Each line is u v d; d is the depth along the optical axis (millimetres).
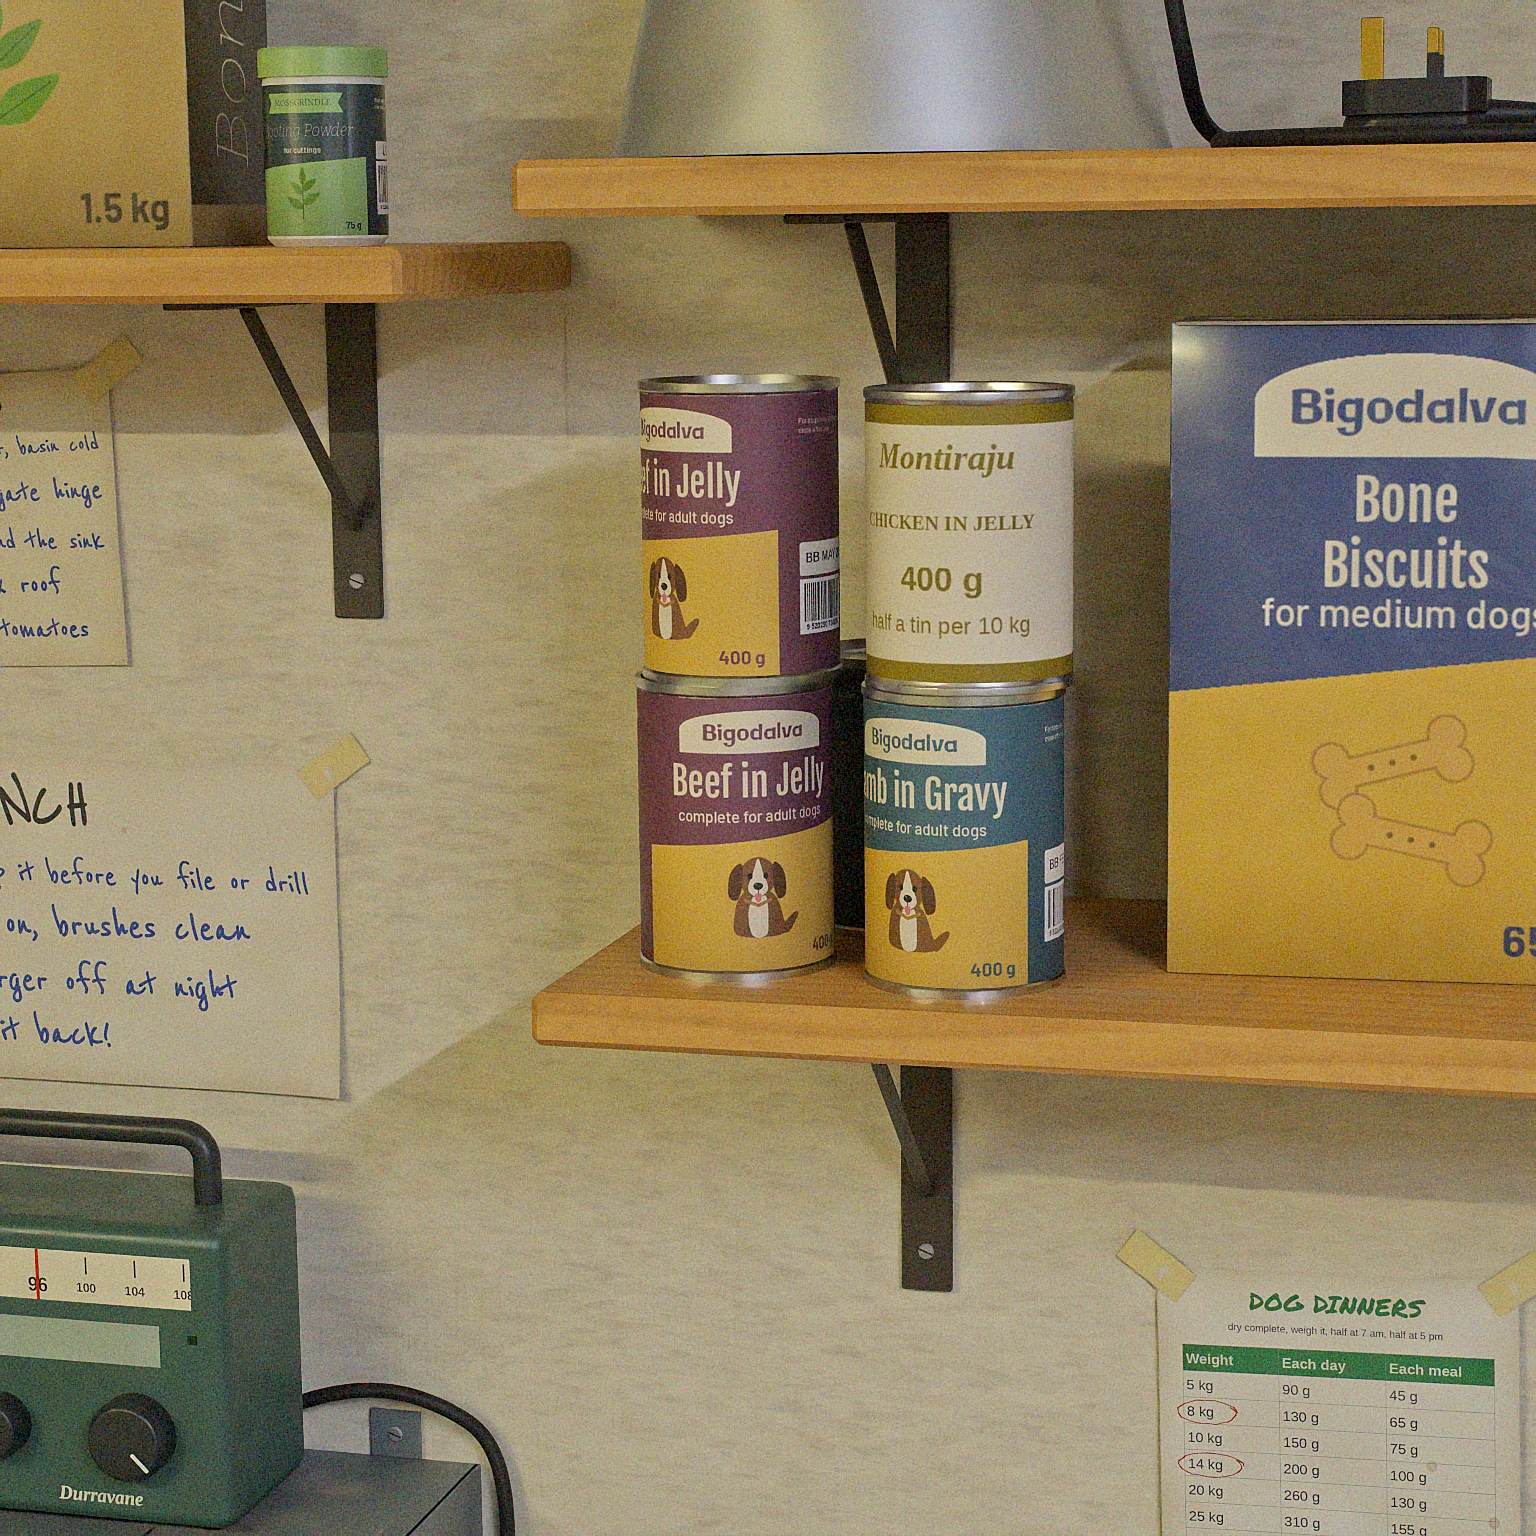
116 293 1266
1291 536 1229
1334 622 1230
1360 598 1227
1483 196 1112
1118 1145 1426
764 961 1260
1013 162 1151
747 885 1254
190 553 1493
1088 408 1379
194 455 1486
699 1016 1229
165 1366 1431
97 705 1517
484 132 1428
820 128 1172
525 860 1474
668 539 1245
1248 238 1352
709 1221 1479
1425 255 1336
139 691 1510
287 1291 1484
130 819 1516
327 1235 1528
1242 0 1338
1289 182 1128
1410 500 1218
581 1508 1517
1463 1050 1158
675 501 1240
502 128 1425
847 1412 1476
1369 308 1344
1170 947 1263
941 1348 1460
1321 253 1346
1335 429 1220
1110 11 1210
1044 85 1182
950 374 1391
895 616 1216
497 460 1448
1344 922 1248
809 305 1402
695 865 1256
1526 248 1326
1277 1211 1412
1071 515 1226
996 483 1197
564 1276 1501
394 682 1477
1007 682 1210
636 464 1433
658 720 1257
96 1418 1428
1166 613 1385
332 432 1462
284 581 1484
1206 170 1134
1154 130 1227
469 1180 1506
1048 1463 1457
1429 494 1216
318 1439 1546
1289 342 1219
